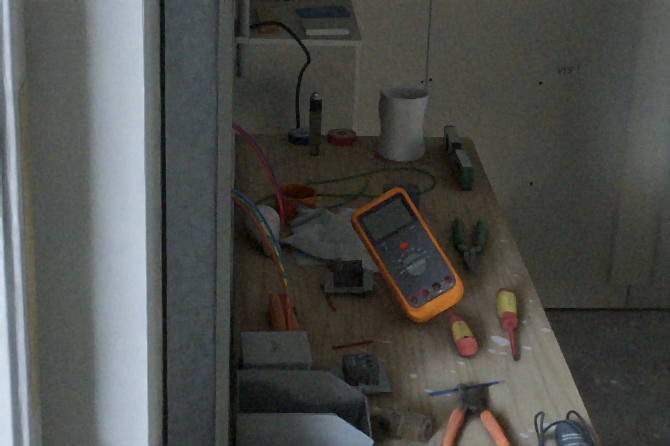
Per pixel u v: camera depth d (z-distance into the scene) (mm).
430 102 3897
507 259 2335
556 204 4029
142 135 1164
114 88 1148
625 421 3609
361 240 2127
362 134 3919
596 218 4052
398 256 2107
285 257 2309
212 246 1451
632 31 3855
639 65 3891
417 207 2455
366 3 3784
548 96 3909
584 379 3798
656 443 3519
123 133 1162
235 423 1841
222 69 1375
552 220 4047
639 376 3824
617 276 4123
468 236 2414
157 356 1396
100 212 1187
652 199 4040
